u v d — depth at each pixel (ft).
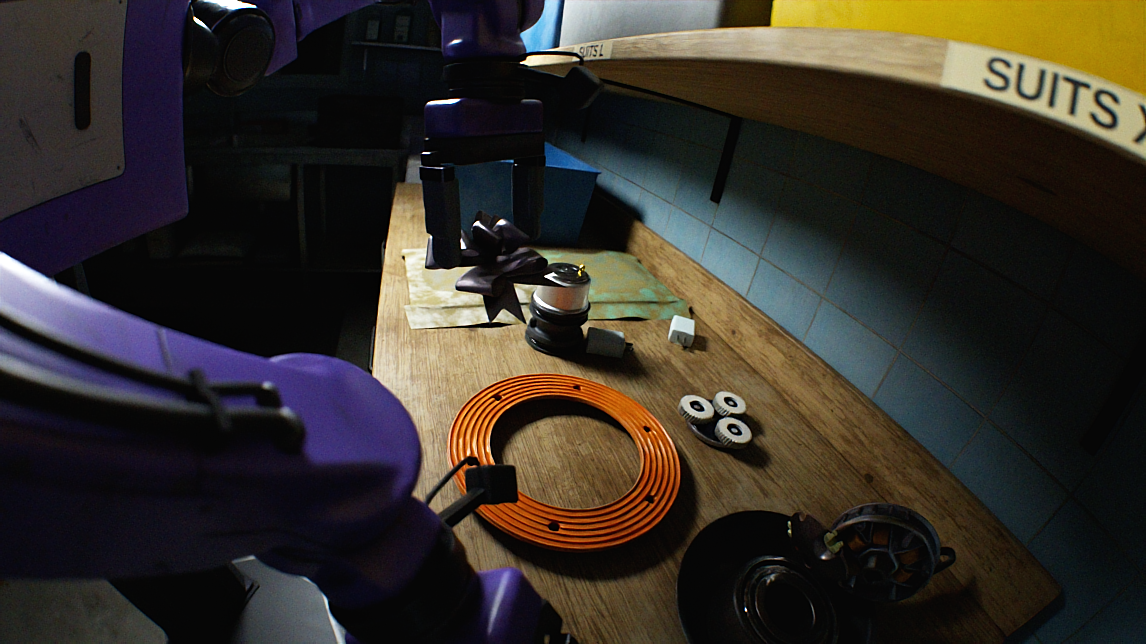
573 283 1.906
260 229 7.785
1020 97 0.258
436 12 0.944
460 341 1.976
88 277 5.531
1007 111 0.283
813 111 1.010
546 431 1.552
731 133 2.434
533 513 1.136
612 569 1.067
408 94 7.702
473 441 1.355
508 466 0.775
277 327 6.076
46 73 0.362
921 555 0.750
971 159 0.635
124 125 0.647
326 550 0.378
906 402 1.419
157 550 0.193
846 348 1.738
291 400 0.380
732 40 0.700
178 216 0.922
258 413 0.275
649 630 0.898
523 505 1.160
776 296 2.169
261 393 0.318
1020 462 0.896
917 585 0.736
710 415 1.668
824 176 1.842
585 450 1.498
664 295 2.745
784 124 1.821
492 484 0.726
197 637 1.428
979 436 1.082
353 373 0.538
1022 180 0.530
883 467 1.425
